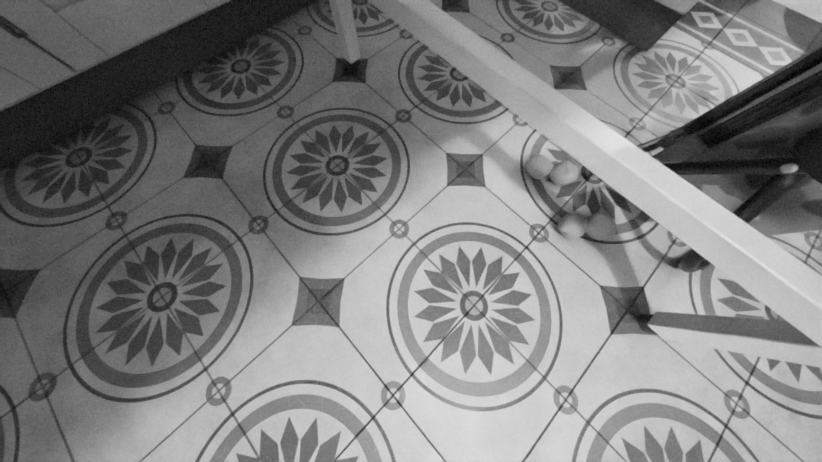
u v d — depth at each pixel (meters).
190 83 0.548
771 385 0.370
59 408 0.346
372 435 0.342
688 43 0.617
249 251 0.425
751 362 0.380
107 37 0.402
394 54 0.588
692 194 0.232
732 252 0.222
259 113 0.523
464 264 0.423
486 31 0.620
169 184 0.464
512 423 0.349
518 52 0.597
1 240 0.424
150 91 0.538
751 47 0.616
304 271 0.415
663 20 0.549
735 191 0.311
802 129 0.250
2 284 0.405
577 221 0.411
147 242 0.427
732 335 0.278
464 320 0.393
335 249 0.428
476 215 0.454
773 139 0.269
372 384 0.362
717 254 0.233
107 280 0.405
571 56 0.595
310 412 0.349
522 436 0.344
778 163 0.248
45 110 0.453
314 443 0.338
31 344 0.372
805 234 0.452
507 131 0.520
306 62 0.574
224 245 0.427
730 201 0.319
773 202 0.277
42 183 0.461
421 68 0.574
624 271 0.423
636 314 0.400
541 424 0.349
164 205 0.450
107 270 0.410
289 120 0.518
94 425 0.340
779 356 0.253
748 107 0.278
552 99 0.268
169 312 0.390
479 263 0.424
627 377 0.370
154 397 0.352
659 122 0.533
